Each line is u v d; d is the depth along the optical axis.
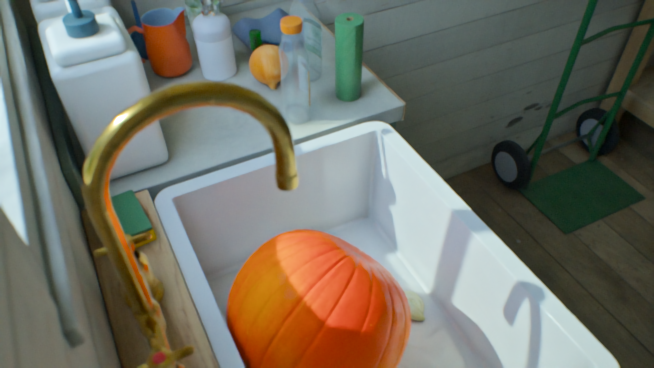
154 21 1.120
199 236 0.988
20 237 0.432
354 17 0.977
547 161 2.286
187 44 1.125
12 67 0.717
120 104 0.836
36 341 0.352
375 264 0.817
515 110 2.125
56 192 0.695
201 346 0.698
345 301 0.711
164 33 1.069
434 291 1.017
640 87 2.210
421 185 0.929
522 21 1.814
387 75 1.703
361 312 0.715
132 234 0.790
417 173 0.928
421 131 1.955
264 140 0.997
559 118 2.303
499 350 0.876
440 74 1.806
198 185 0.918
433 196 0.905
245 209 0.995
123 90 0.823
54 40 0.773
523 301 0.773
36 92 0.897
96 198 0.490
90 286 0.685
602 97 1.996
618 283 1.853
